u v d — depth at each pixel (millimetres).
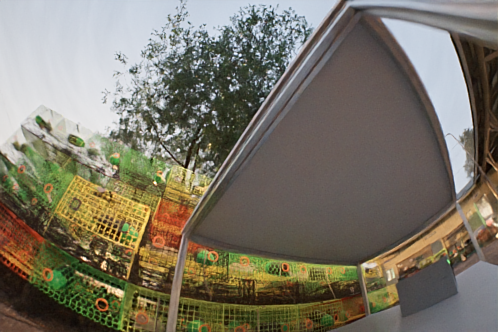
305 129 520
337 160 602
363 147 559
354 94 434
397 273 6909
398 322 410
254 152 532
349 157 592
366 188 714
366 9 228
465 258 2161
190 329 790
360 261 1570
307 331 1028
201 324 837
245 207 797
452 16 58
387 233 1117
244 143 541
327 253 1280
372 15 221
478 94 1779
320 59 348
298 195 737
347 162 608
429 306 358
